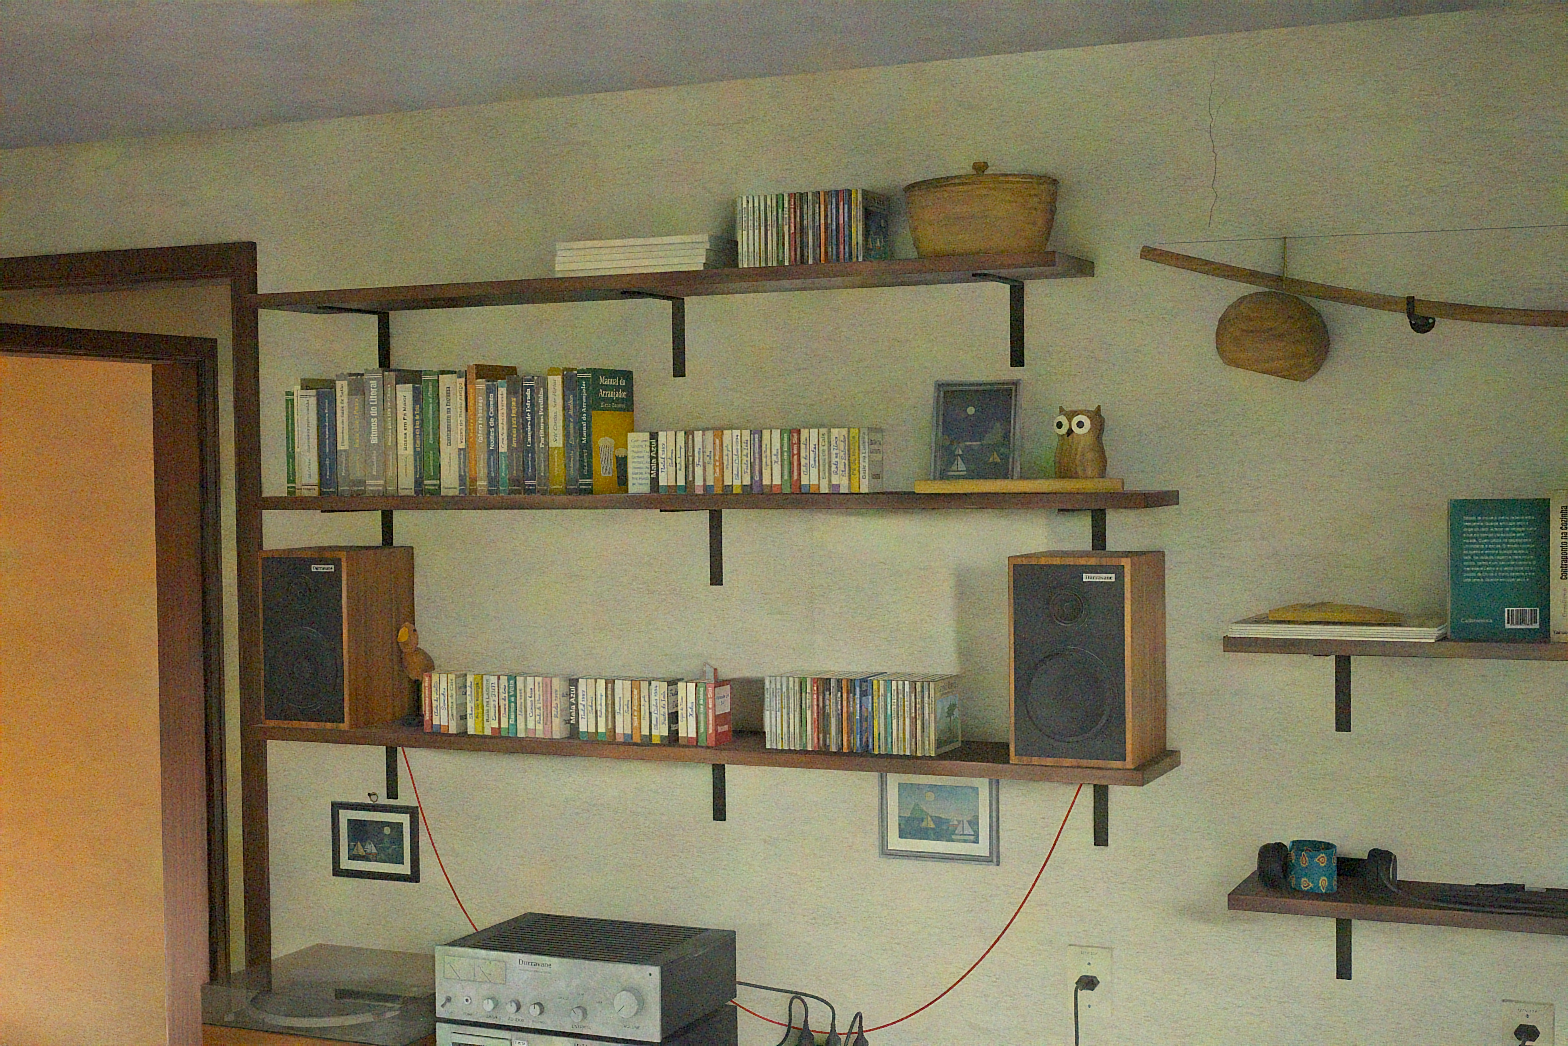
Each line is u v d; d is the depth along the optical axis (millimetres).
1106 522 3540
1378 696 3366
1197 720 3488
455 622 4080
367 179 4128
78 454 6002
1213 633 3472
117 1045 6020
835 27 3343
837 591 3747
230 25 3270
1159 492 3352
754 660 3819
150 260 4341
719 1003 3638
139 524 5920
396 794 4144
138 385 5904
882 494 3447
